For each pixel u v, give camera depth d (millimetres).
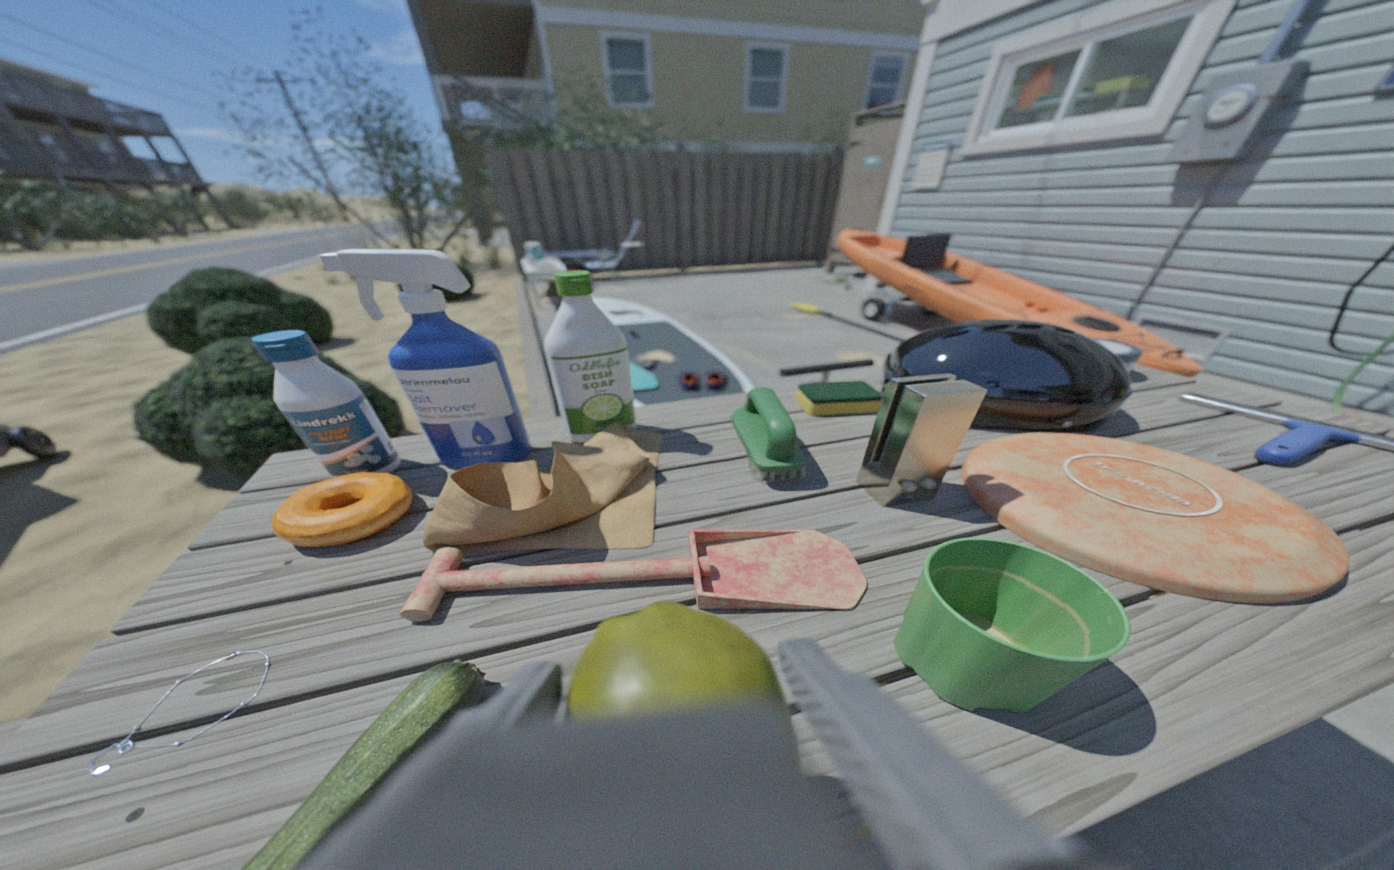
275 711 256
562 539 374
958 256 3532
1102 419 525
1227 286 2406
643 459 444
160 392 1568
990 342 527
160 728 251
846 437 539
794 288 5263
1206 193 2382
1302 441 469
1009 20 3052
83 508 1582
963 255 3786
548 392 2279
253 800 218
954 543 263
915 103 3841
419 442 546
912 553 361
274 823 209
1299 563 313
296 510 376
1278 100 2073
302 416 406
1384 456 478
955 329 566
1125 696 255
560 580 326
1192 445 506
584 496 407
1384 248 1944
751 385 2188
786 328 3628
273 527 367
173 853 200
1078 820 205
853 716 90
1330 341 2009
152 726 250
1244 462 473
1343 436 501
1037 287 3038
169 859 198
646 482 449
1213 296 2468
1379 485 432
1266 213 2222
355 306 4769
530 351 2924
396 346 402
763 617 308
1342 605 308
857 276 5992
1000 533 380
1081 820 205
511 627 304
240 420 1480
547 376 2715
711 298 4809
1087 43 2711
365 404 443
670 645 133
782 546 366
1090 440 467
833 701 97
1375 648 279
